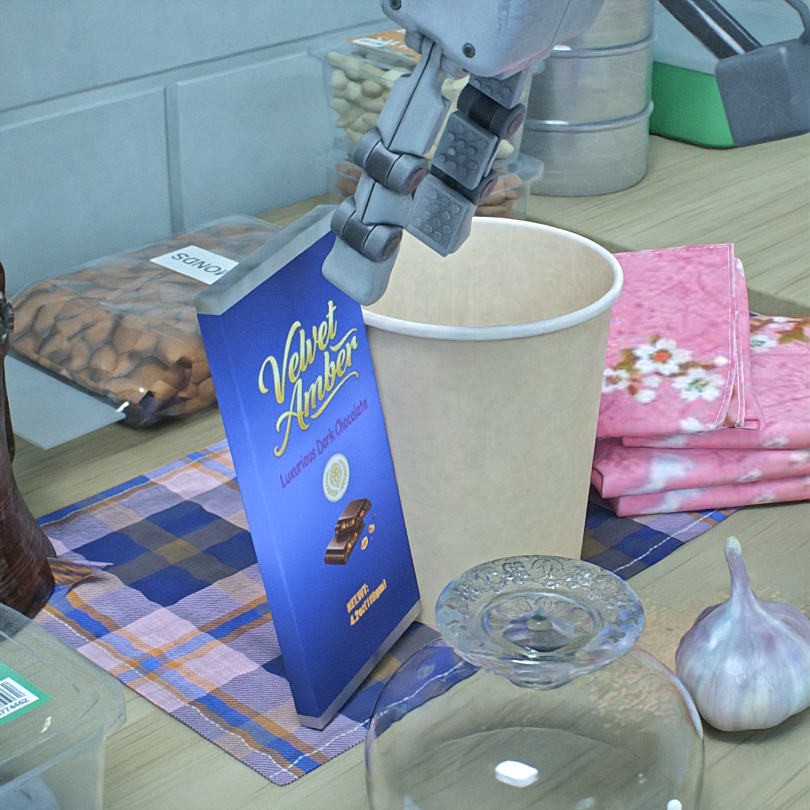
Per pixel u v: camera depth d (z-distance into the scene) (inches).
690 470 29.67
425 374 24.78
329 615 24.24
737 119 17.88
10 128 37.89
